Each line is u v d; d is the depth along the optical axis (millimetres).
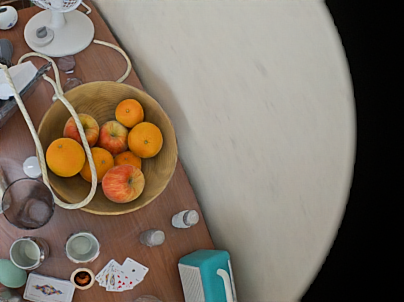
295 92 234
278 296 285
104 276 500
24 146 621
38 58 721
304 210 243
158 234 452
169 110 624
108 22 800
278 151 294
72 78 678
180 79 526
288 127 263
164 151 538
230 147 420
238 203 425
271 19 231
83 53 724
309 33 177
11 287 492
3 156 612
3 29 756
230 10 302
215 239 538
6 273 454
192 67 466
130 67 694
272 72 267
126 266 506
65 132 543
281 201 298
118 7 683
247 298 397
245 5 267
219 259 376
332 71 159
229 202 457
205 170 531
